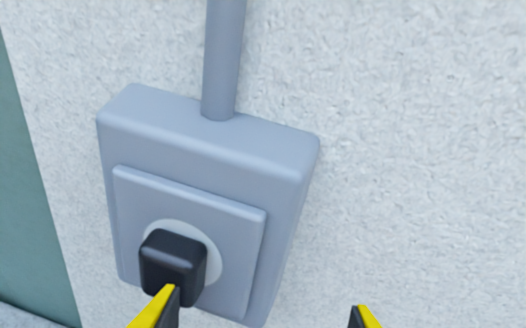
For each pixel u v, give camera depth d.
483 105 0.186
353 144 0.219
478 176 0.208
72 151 0.290
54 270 0.418
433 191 0.221
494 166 0.203
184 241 0.230
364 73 0.194
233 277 0.249
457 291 0.260
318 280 0.294
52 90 0.260
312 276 0.294
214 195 0.219
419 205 0.230
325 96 0.207
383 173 0.224
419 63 0.184
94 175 0.298
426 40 0.177
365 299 0.291
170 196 0.222
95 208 0.322
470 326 0.276
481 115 0.189
